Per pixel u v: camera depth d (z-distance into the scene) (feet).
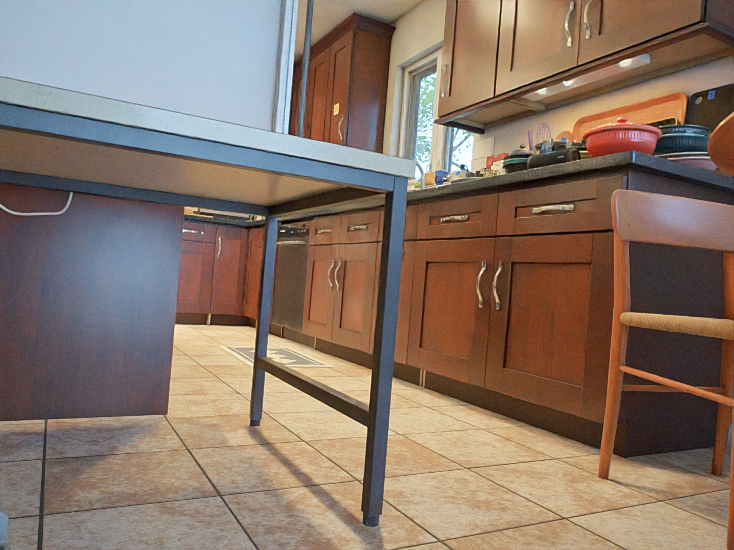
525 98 8.779
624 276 4.925
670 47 6.900
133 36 5.285
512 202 6.912
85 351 5.586
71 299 5.516
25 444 4.680
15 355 5.307
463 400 7.928
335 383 8.552
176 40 5.465
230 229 16.002
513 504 4.200
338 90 14.116
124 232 5.726
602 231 5.824
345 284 10.738
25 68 4.889
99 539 3.178
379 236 9.691
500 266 6.974
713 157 3.216
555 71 7.810
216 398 6.919
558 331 6.175
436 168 12.370
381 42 13.968
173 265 5.960
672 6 6.352
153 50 5.370
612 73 7.552
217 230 15.829
